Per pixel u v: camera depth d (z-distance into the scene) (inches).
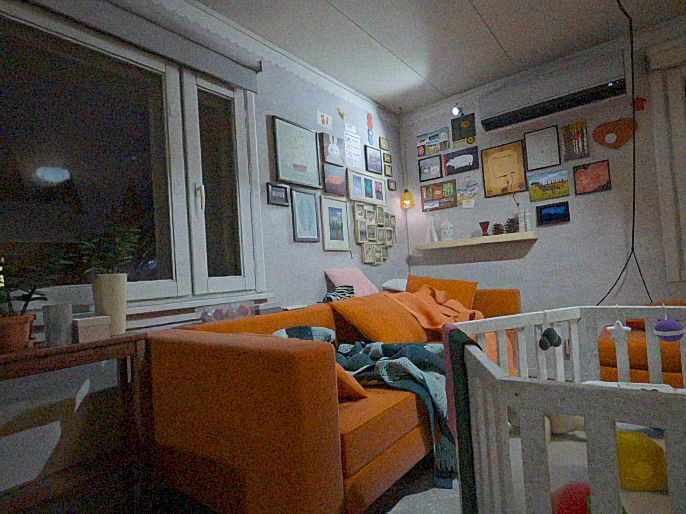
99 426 57.59
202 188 70.99
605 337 80.60
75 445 55.06
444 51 99.57
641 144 96.21
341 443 42.14
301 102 98.28
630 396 17.87
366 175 118.37
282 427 37.64
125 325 55.23
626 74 91.64
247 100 83.67
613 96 98.66
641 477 24.70
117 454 53.61
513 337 95.90
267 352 39.22
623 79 91.92
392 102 127.82
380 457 47.03
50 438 52.85
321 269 99.74
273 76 91.15
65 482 46.70
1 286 46.80
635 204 97.18
